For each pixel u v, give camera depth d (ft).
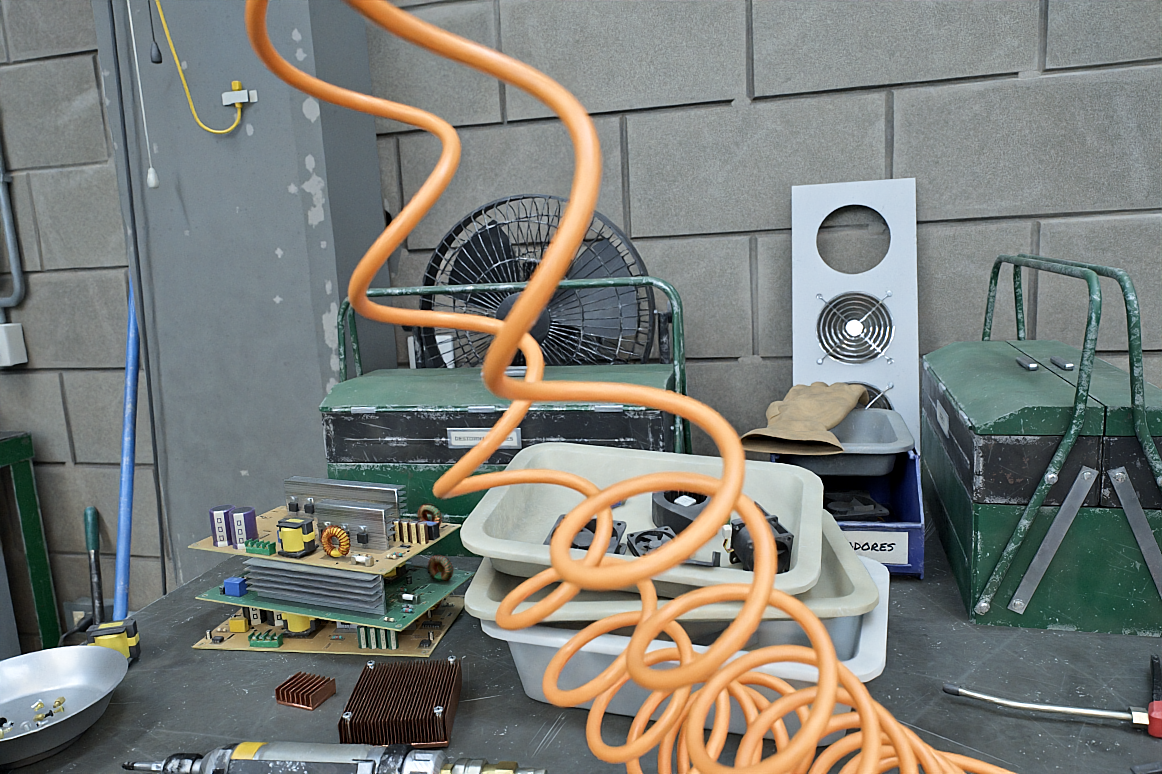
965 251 4.085
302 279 4.267
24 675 2.357
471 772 1.804
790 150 4.205
